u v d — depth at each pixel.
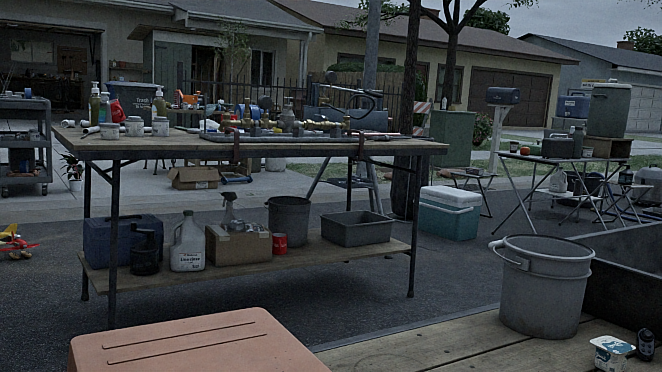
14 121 11.644
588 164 9.958
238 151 2.205
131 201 4.853
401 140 2.936
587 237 1.429
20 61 16.528
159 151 2.050
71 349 0.712
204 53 11.946
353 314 2.716
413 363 1.002
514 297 1.165
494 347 1.090
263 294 2.902
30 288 2.784
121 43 12.415
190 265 2.392
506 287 1.190
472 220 4.286
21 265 3.105
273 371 0.682
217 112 6.471
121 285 2.194
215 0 14.370
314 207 5.117
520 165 9.359
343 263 3.509
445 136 8.124
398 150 2.683
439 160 8.216
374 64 6.566
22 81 16.601
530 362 1.033
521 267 1.132
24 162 4.848
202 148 2.143
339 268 3.405
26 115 4.789
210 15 11.758
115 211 2.052
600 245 1.465
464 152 8.406
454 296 3.050
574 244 1.230
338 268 3.404
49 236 3.688
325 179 6.623
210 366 0.685
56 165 6.445
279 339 0.770
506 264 1.177
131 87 8.060
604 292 1.241
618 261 1.516
